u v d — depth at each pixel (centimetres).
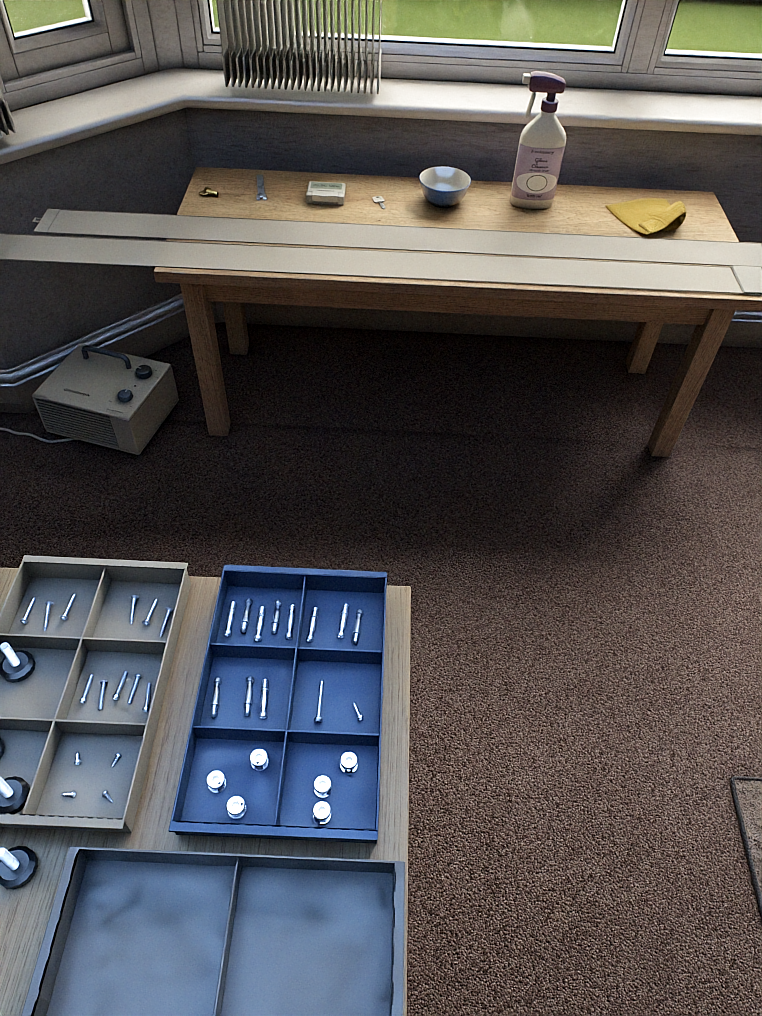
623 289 145.0
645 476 176.9
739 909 117.5
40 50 155.5
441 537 163.1
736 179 177.1
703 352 158.0
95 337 185.9
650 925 115.6
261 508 166.7
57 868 59.1
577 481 175.2
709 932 115.3
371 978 54.8
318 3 154.9
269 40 155.9
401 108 164.4
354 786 63.8
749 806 127.2
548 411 190.4
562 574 157.8
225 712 67.7
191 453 176.8
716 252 154.7
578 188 170.5
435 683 140.7
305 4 156.3
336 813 62.3
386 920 57.3
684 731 136.2
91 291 179.1
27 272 165.7
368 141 173.2
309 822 61.7
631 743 134.4
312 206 161.3
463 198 165.8
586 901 117.5
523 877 119.5
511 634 148.1
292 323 209.2
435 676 141.6
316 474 173.8
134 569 74.7
